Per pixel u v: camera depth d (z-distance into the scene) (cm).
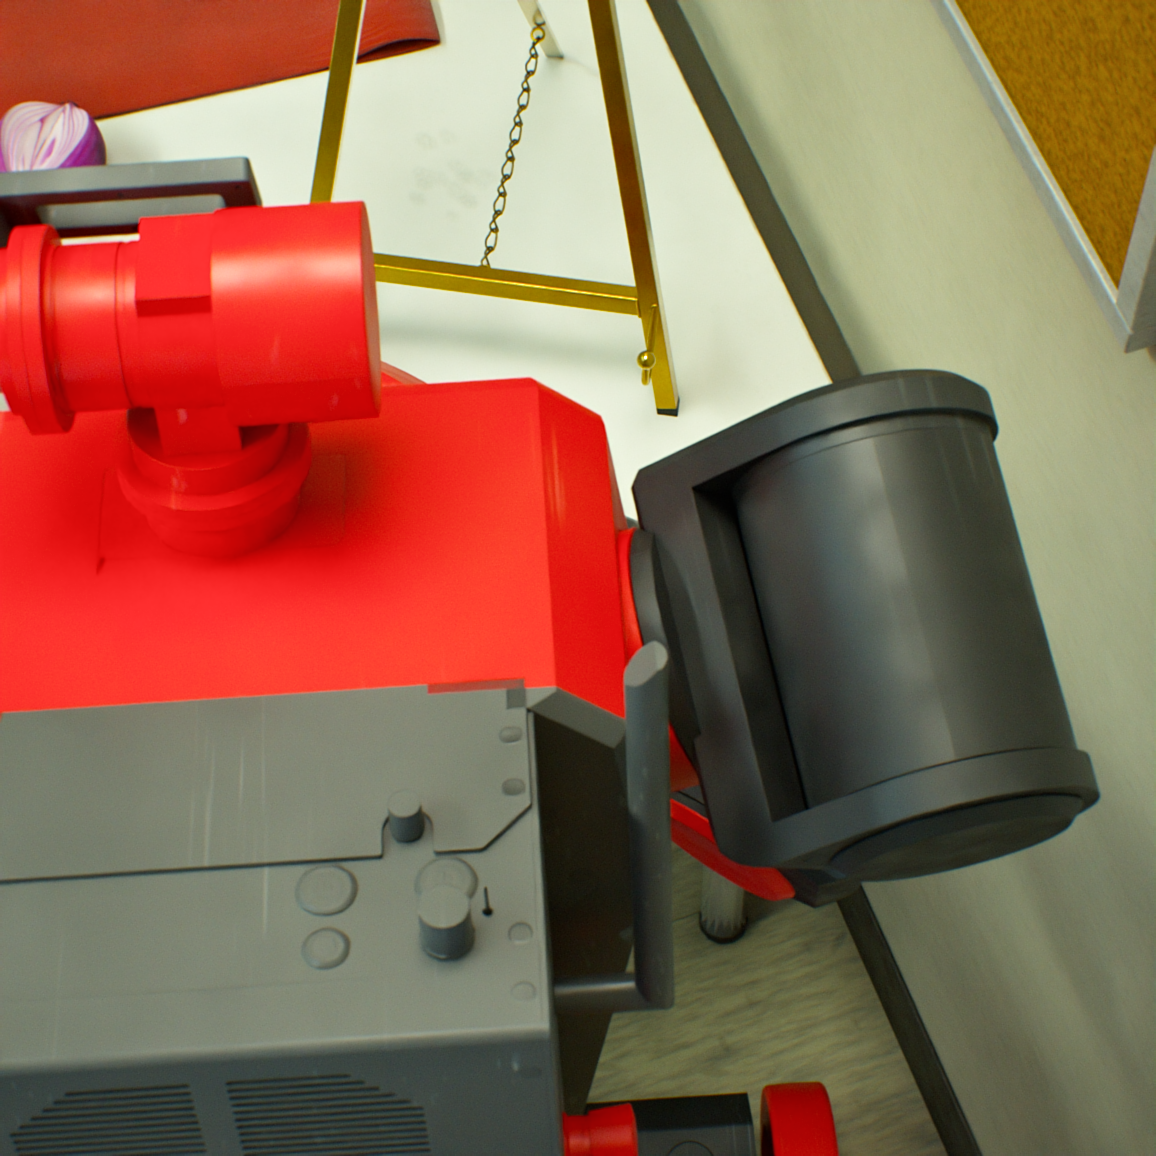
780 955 229.4
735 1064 224.9
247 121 180.0
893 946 217.3
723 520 91.7
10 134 173.1
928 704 85.4
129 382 81.9
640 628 89.0
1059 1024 177.1
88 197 83.3
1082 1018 171.4
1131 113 115.7
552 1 184.2
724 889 219.8
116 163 178.6
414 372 170.1
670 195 176.1
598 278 173.2
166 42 182.7
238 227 81.3
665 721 80.3
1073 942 168.0
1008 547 88.7
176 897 79.5
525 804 80.9
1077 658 149.7
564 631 85.7
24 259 81.0
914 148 149.0
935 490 87.7
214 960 78.0
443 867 79.6
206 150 178.9
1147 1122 164.9
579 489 90.7
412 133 179.1
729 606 90.1
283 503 86.6
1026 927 177.3
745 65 176.8
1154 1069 160.1
